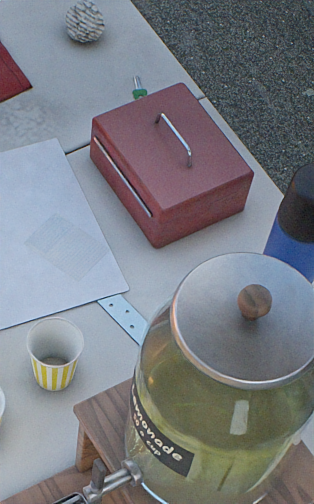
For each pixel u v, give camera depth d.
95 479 1.046
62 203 1.504
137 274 1.459
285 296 0.909
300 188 1.202
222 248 1.486
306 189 1.202
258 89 2.609
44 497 1.292
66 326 1.328
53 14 1.666
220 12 2.717
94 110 1.584
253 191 1.533
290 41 2.686
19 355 1.393
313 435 1.364
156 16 2.699
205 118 1.478
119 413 1.154
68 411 1.361
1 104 1.580
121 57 1.634
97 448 1.143
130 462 1.081
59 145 1.550
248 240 1.494
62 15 1.666
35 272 1.449
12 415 1.354
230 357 0.880
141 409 0.991
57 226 1.486
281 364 0.880
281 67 2.645
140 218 1.472
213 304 0.901
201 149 1.453
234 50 2.662
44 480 1.302
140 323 1.422
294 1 2.749
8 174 1.522
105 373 1.388
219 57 2.649
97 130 1.471
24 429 1.346
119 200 1.513
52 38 1.644
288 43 2.682
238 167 1.443
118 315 1.426
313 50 2.676
